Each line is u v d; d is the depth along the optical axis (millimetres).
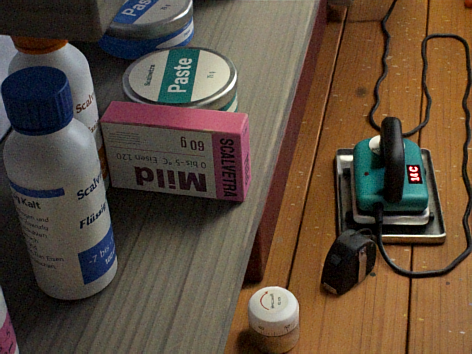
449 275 1129
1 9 247
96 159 457
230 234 534
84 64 513
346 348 1041
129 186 570
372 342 1047
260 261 1108
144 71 628
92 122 530
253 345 1045
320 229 1208
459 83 1485
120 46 697
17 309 493
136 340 471
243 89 664
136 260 520
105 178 562
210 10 767
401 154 1131
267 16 754
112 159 558
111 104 554
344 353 1035
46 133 430
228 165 539
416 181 1187
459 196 1252
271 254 1173
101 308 490
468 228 1188
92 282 489
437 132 1376
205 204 558
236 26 742
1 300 431
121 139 545
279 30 734
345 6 1722
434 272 1125
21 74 435
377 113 1426
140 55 698
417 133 1377
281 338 1018
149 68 631
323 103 1456
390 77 1510
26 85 427
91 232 469
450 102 1441
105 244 485
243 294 1116
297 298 1107
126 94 609
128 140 545
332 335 1057
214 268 511
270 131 619
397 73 1519
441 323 1066
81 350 467
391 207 1172
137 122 536
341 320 1076
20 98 418
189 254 522
